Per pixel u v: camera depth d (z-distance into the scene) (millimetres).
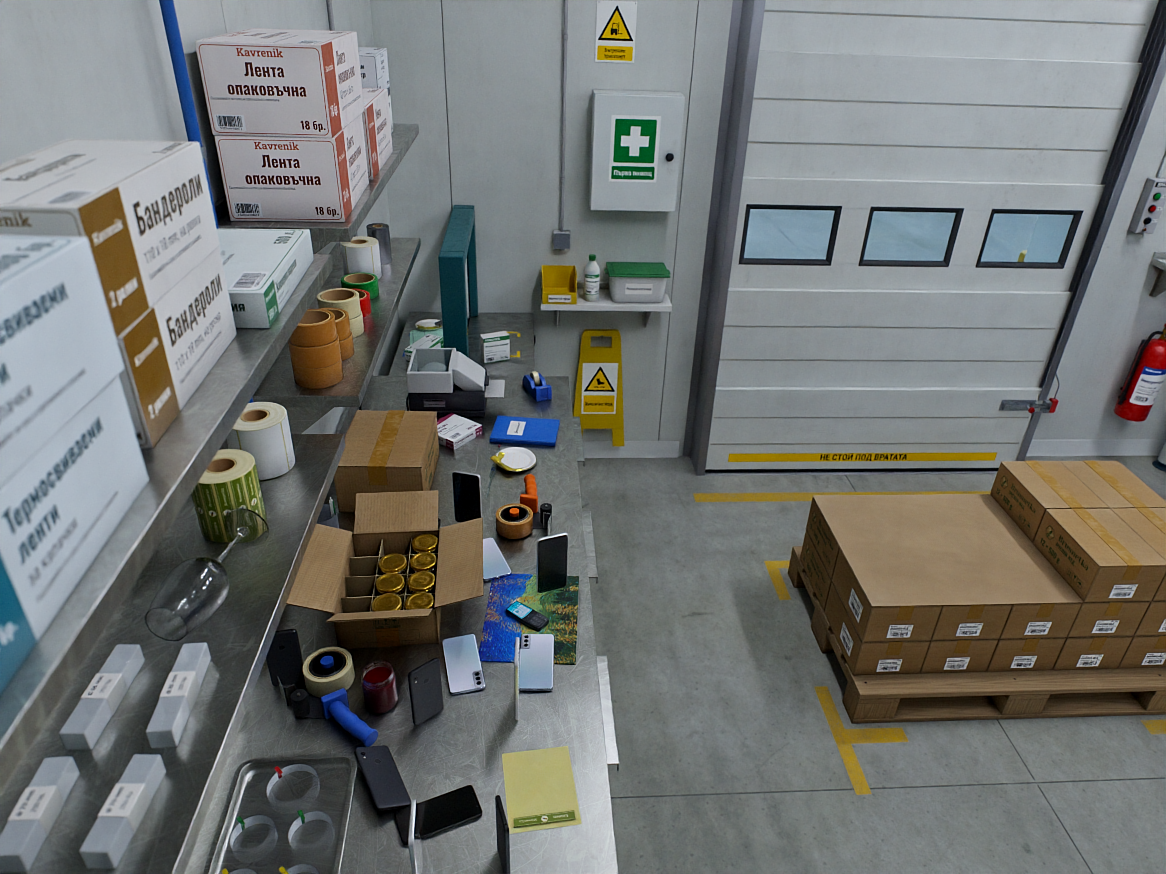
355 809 1459
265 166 1505
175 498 781
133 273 803
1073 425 4308
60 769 884
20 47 960
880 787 2555
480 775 1529
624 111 3228
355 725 1565
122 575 679
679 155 3329
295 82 1441
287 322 1146
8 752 530
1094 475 3056
